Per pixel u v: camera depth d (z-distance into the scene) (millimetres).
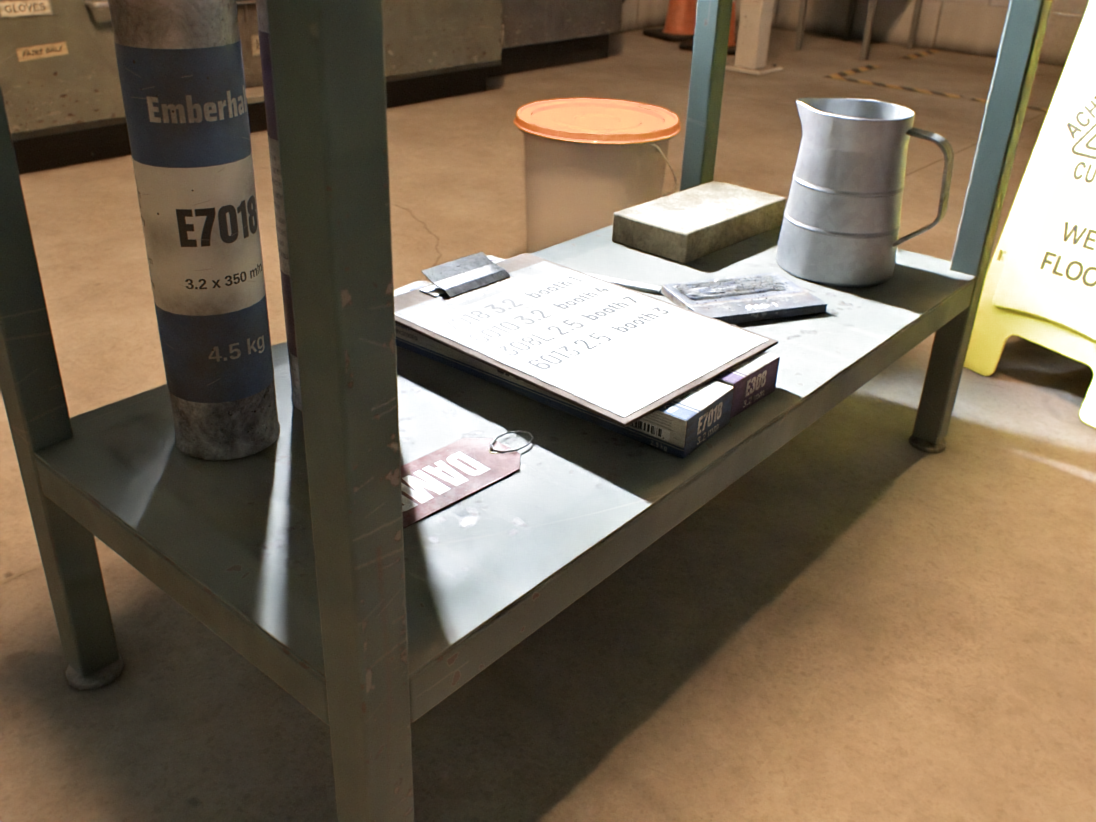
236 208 700
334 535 508
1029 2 1063
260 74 2749
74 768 808
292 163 428
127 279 1751
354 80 410
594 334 910
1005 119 1116
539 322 930
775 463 1268
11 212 706
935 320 1124
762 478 1235
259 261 739
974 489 1228
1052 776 834
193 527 695
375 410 481
